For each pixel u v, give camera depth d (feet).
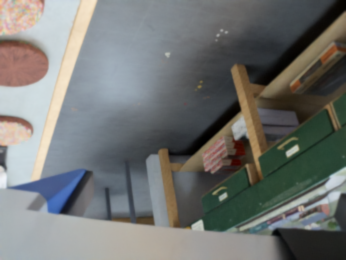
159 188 9.910
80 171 0.330
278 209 5.806
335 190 5.650
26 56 1.417
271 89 6.850
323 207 6.082
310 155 5.039
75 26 1.383
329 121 4.765
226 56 6.855
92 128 8.489
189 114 8.618
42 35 1.391
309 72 6.274
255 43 6.626
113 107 7.831
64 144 8.974
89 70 6.588
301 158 5.193
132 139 9.306
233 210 6.609
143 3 5.374
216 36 6.304
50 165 9.941
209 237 0.165
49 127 2.024
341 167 4.535
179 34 6.120
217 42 6.452
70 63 1.573
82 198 0.309
